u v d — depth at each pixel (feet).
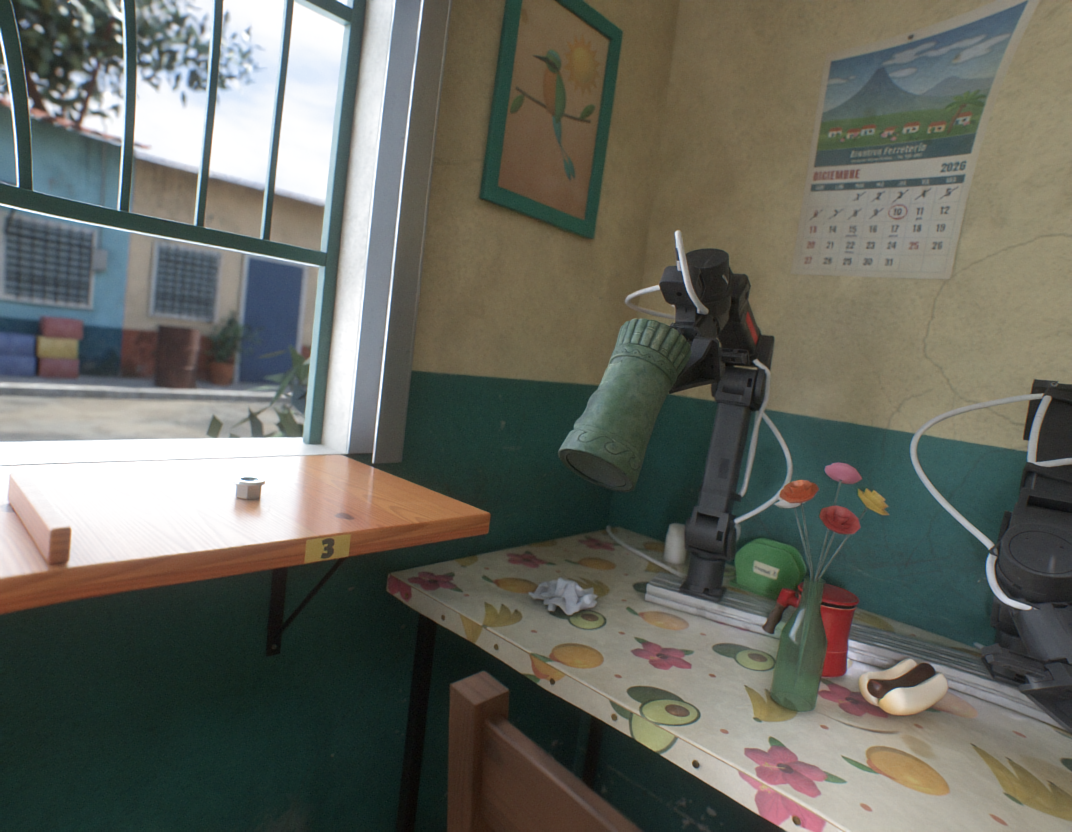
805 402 4.405
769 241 4.600
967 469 3.733
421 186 3.348
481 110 3.898
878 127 4.095
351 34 3.517
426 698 3.753
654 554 4.691
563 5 4.204
